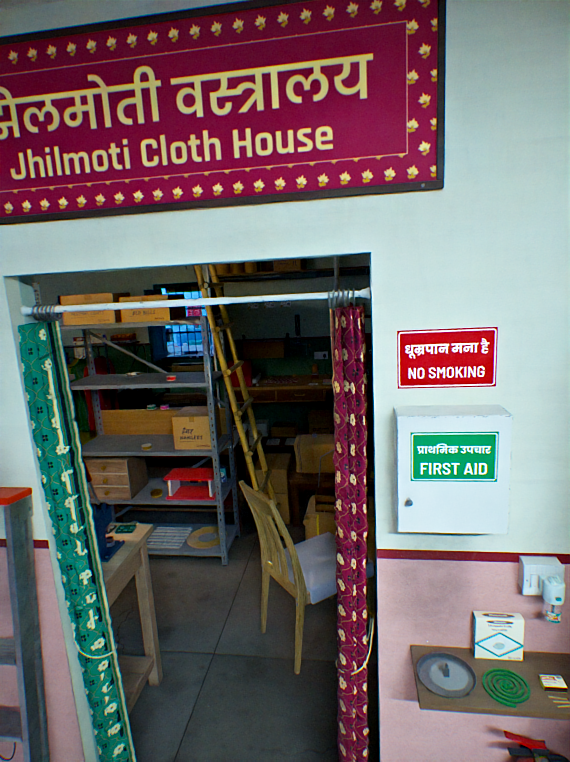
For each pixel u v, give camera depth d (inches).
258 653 103.82
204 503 133.93
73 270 50.84
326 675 97.04
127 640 109.90
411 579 52.67
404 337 47.38
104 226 49.39
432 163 43.52
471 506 45.71
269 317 228.82
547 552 49.88
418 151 43.47
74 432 57.00
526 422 47.45
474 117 42.61
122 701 65.43
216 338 124.25
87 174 48.15
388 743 57.51
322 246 46.74
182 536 145.86
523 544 50.07
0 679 64.12
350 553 52.88
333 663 99.97
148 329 222.62
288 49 43.26
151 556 143.92
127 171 47.53
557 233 43.59
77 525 58.43
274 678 97.03
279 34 43.11
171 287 232.97
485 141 42.88
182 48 44.49
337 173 44.83
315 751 81.52
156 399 223.27
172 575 133.80
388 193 44.91
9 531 53.79
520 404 47.18
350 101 43.42
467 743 55.96
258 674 98.25
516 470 48.57
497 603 51.83
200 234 48.17
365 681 57.01
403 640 54.37
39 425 54.68
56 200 49.15
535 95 41.61
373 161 44.18
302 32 42.82
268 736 84.69
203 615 116.81
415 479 45.93
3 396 55.18
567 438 47.21
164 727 87.57
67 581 59.43
